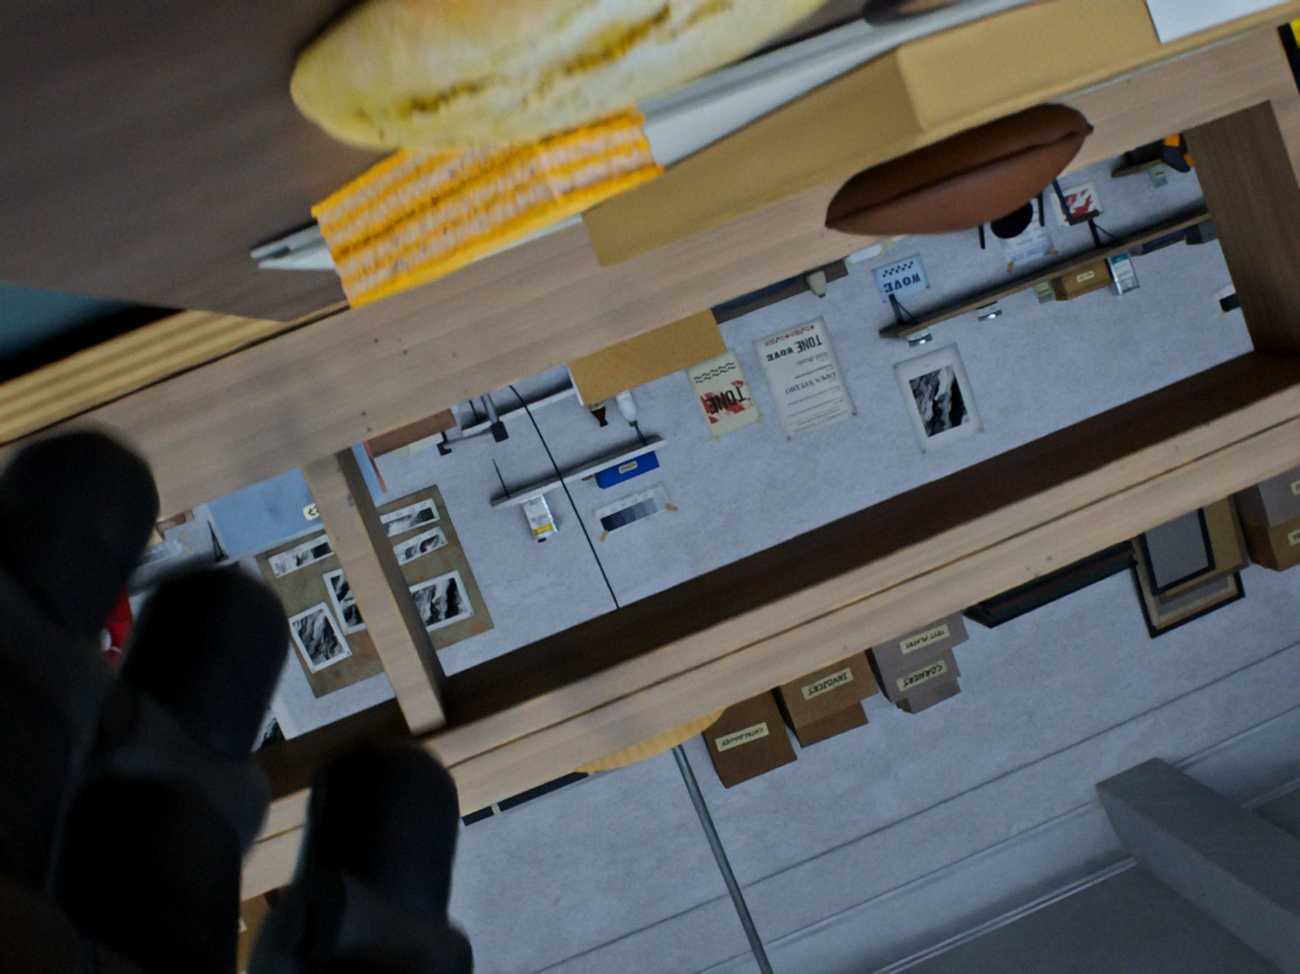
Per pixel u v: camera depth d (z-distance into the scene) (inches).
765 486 242.14
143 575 229.73
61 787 4.09
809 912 249.80
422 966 5.03
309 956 5.01
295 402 34.78
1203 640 255.40
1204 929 219.77
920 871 251.90
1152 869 241.33
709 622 36.88
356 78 7.06
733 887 136.64
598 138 11.28
